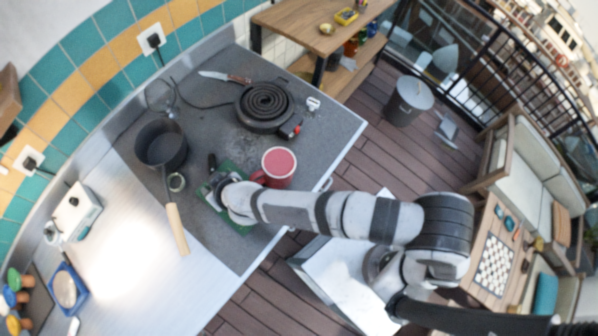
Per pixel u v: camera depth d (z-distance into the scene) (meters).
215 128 0.686
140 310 0.479
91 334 0.416
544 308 0.837
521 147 1.408
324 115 0.734
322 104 0.750
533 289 1.003
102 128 0.571
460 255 0.172
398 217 0.208
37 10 0.216
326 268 0.661
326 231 0.255
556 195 1.303
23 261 0.426
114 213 0.571
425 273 0.414
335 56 1.284
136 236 0.556
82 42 0.369
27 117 0.328
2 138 0.237
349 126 0.726
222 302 0.518
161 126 0.620
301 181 0.645
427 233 0.187
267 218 0.322
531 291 0.999
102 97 0.523
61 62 0.348
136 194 0.600
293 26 0.803
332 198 0.251
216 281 0.538
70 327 0.395
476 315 0.233
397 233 0.205
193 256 0.556
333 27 0.799
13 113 0.191
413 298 0.454
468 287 0.995
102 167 0.618
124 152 0.632
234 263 0.549
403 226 0.203
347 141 0.705
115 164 0.627
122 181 0.609
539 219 1.240
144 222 0.573
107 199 0.583
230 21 0.766
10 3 0.146
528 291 1.004
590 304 0.749
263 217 0.329
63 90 0.395
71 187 0.547
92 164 0.603
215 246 0.561
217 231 0.576
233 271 0.541
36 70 0.295
